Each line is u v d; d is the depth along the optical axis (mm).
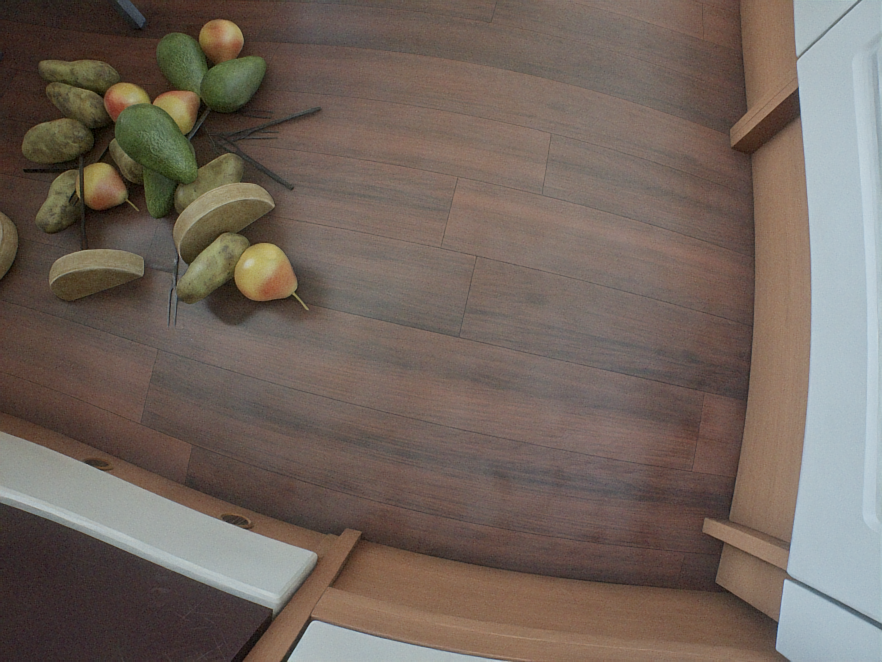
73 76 480
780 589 325
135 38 557
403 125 517
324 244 486
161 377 456
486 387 458
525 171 506
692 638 293
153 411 448
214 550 265
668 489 437
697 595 395
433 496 436
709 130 526
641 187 505
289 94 528
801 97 361
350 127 517
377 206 496
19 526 208
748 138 491
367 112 521
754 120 467
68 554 198
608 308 475
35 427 428
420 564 391
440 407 454
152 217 494
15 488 243
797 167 419
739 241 494
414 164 506
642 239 492
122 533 237
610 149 515
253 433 446
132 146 380
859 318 267
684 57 553
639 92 535
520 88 531
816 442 284
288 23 556
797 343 386
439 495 437
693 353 466
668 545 425
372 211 494
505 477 441
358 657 200
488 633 259
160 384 454
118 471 393
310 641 204
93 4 573
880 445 236
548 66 540
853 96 301
